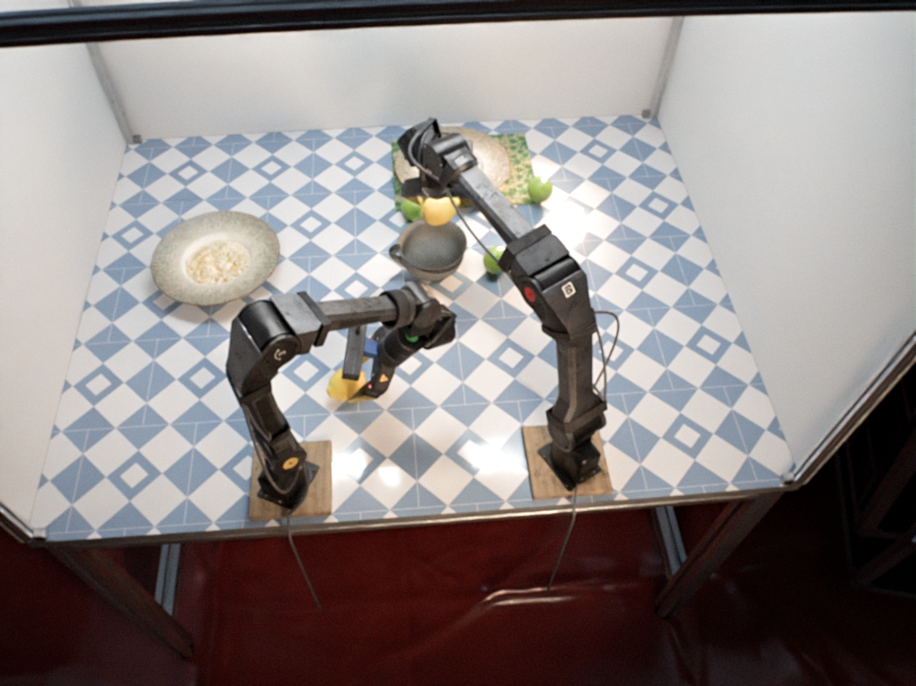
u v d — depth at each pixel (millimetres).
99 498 1335
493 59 1826
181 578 1949
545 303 1079
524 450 1398
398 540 2205
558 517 2250
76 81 1622
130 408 1447
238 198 1798
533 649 2023
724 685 1967
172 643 1876
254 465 1359
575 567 2159
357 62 1802
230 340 1041
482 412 1446
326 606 2089
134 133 1910
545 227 1117
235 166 1866
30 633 2036
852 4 585
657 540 2207
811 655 2011
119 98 1824
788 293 1367
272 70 1800
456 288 1632
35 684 1957
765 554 2181
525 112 1962
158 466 1374
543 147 1913
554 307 1080
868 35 1080
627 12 576
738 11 582
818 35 1209
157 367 1505
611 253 1695
